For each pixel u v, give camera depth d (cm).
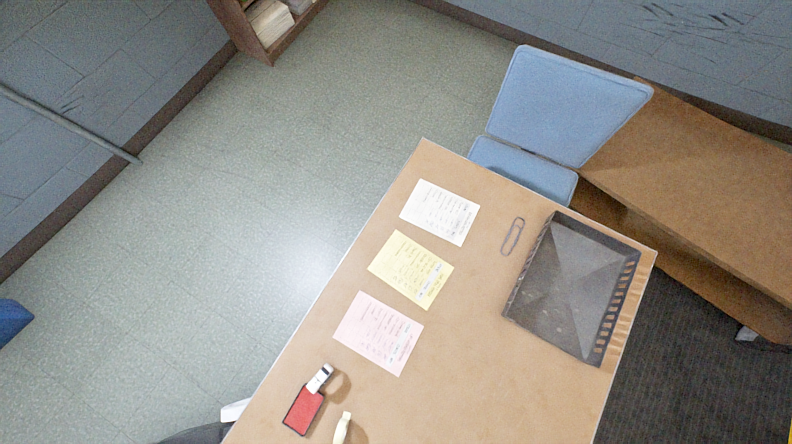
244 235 172.4
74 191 172.1
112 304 161.8
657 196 127.9
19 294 164.7
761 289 117.8
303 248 169.4
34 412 147.3
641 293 87.4
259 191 180.9
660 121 139.2
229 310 159.6
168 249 170.7
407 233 94.4
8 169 147.2
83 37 146.7
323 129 193.5
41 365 153.5
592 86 95.5
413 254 92.1
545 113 112.2
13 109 139.5
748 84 167.3
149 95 180.3
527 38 204.9
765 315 138.9
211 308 160.1
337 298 88.7
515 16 197.0
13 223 158.1
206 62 199.8
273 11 198.4
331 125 194.3
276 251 169.2
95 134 167.7
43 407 147.8
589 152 118.1
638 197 127.9
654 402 142.9
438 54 210.8
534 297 87.3
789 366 147.1
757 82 164.9
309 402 79.4
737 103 177.1
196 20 183.1
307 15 214.9
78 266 168.7
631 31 171.9
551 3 180.1
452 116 194.6
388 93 201.2
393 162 185.1
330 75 207.0
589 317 85.3
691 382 145.3
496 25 208.3
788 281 116.3
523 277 83.1
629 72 190.4
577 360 82.3
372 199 177.8
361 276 90.5
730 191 127.9
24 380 151.7
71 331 158.1
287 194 179.9
